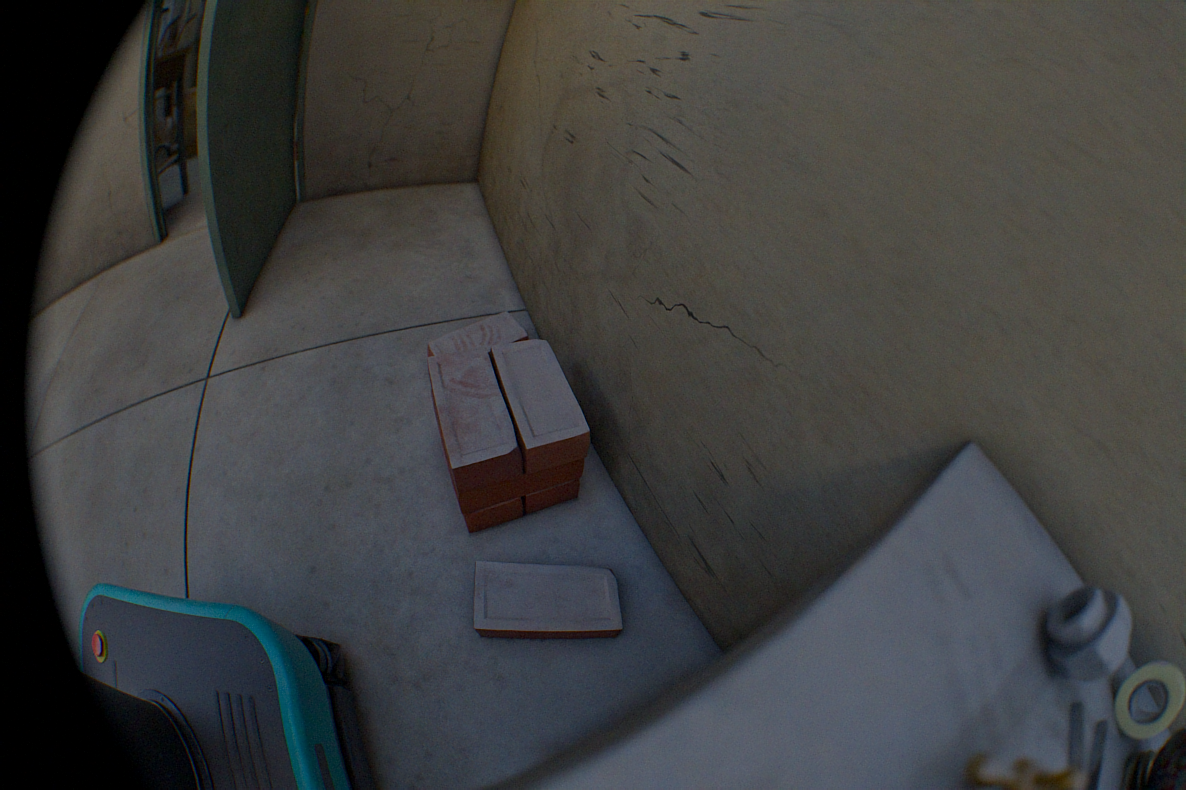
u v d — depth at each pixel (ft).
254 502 1.285
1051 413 0.785
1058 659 0.467
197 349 1.360
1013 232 0.764
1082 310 0.683
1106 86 0.459
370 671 1.215
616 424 2.464
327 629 1.203
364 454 1.965
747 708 0.339
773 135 1.192
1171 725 0.426
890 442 1.148
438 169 4.367
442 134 4.016
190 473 0.985
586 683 1.761
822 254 1.182
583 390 2.762
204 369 1.362
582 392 2.784
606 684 1.802
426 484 2.088
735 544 1.820
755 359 1.487
